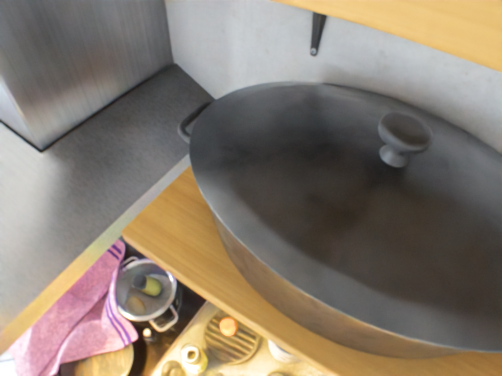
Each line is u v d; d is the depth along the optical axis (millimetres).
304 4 70
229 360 808
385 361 255
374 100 305
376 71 335
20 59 300
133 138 431
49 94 348
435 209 206
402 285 182
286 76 411
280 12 353
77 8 328
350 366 253
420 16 57
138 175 414
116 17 379
